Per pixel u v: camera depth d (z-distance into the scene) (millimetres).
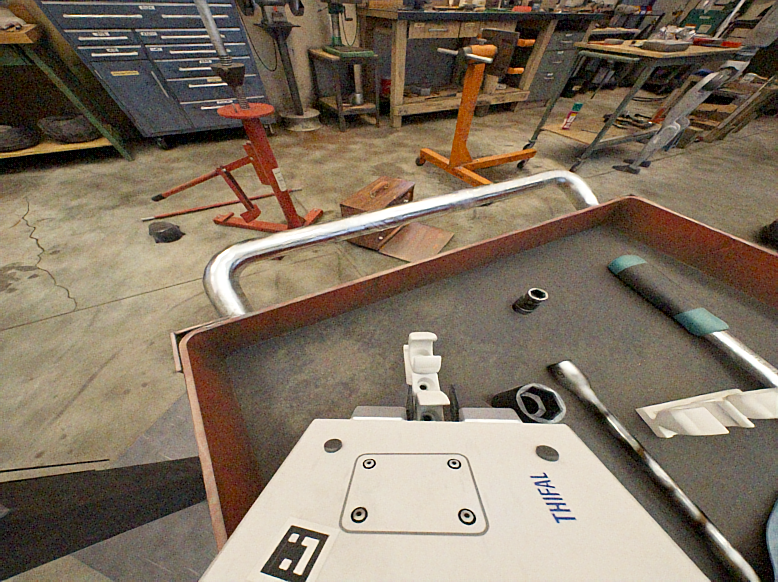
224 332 165
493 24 2274
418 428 96
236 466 127
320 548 56
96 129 1918
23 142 1801
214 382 154
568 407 168
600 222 299
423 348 174
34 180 1842
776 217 1748
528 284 239
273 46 2242
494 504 64
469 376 180
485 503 64
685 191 1957
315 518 63
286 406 165
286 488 72
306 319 196
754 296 234
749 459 151
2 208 1609
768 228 1489
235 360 184
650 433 159
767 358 195
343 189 1859
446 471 75
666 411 147
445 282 238
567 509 61
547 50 2703
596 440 156
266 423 158
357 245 1455
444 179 1994
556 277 246
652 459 140
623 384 179
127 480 498
